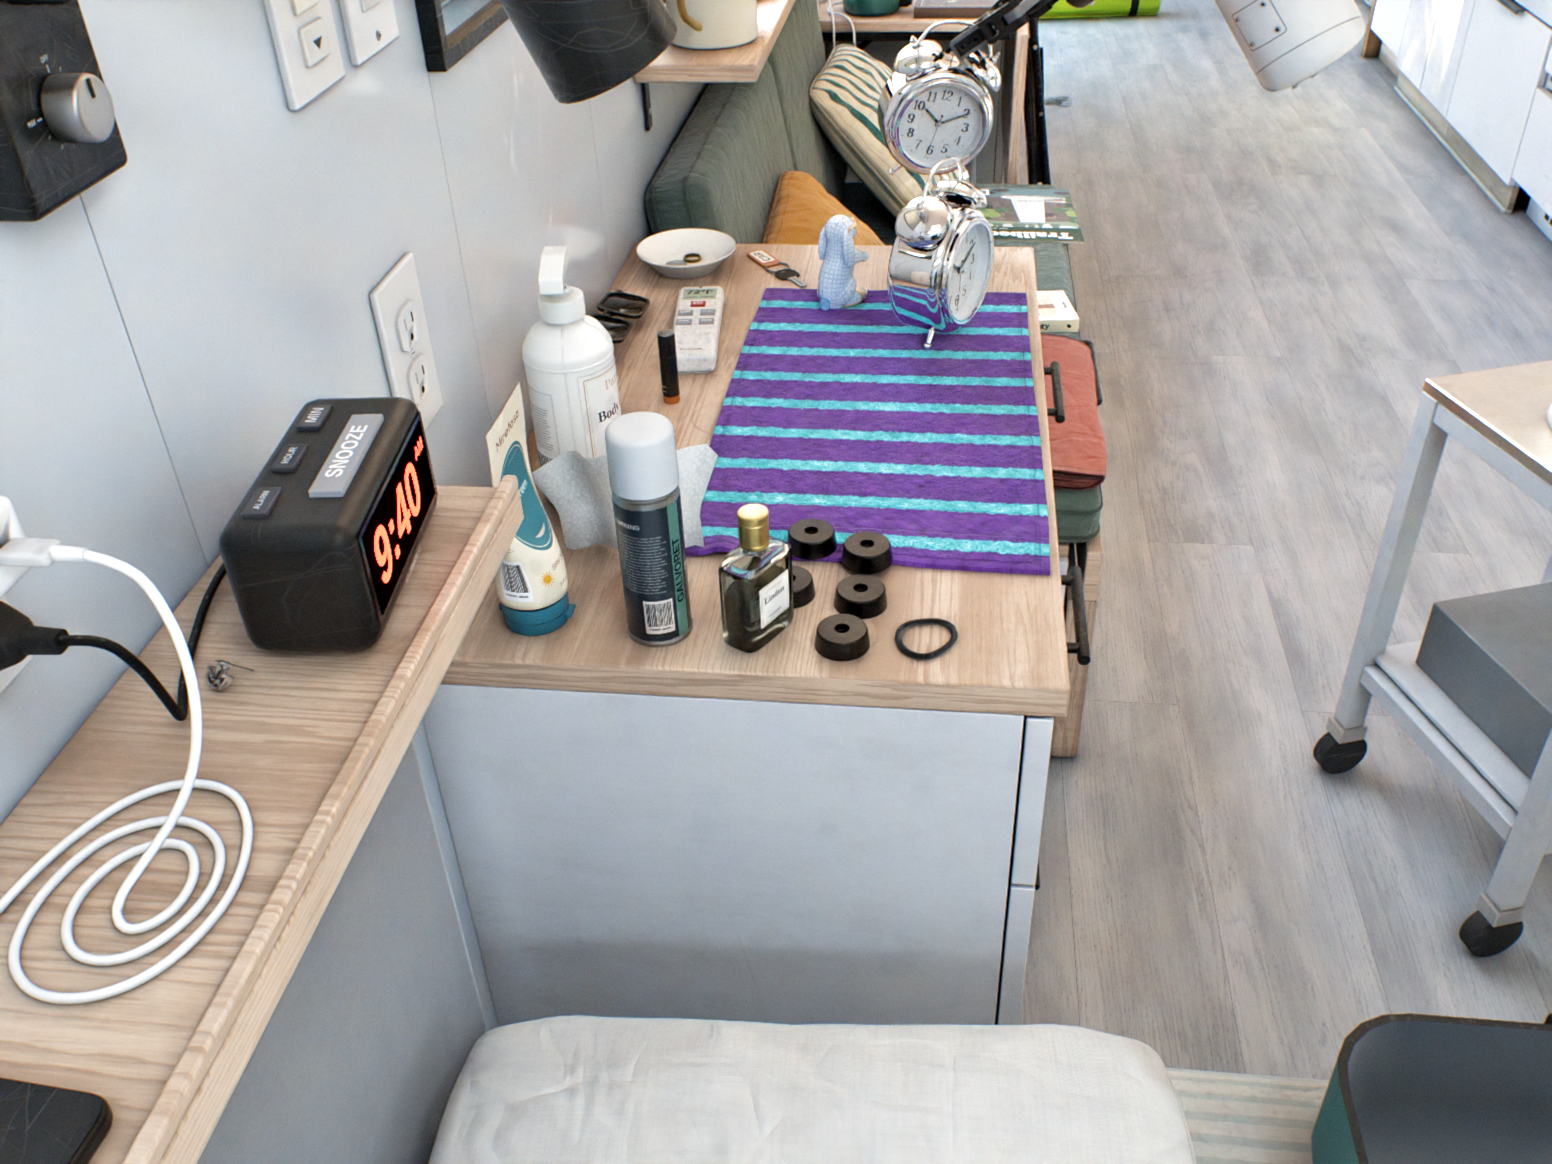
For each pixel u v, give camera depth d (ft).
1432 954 5.450
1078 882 5.826
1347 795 6.193
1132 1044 2.651
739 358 4.173
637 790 3.192
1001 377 4.006
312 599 1.888
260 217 2.315
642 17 1.712
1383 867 5.833
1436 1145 2.699
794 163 6.978
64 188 1.694
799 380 4.037
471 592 2.121
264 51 2.305
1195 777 6.324
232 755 1.799
